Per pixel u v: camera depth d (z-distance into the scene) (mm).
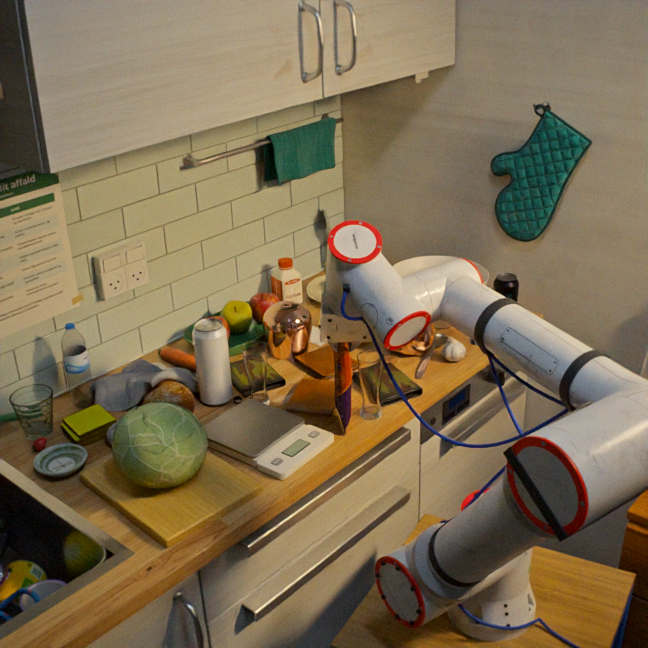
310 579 1546
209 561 1333
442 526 1215
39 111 1193
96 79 1244
